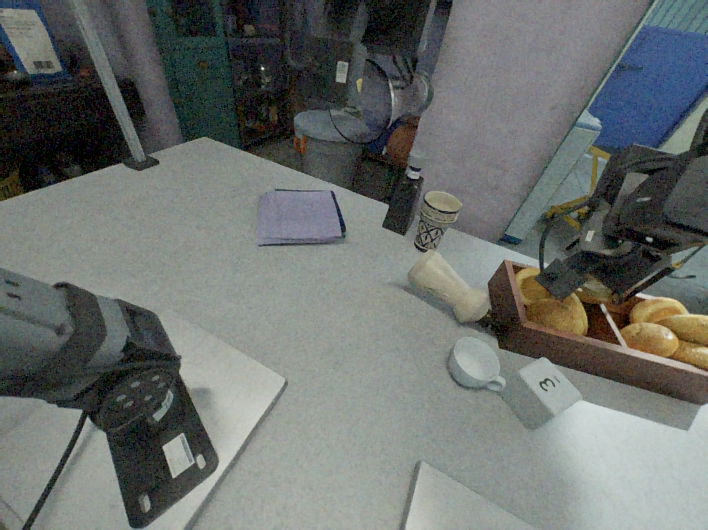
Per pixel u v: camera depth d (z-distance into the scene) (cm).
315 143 175.4
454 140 62.5
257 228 57.2
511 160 60.0
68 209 55.9
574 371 44.1
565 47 46.9
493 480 32.0
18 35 75.1
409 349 43.0
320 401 35.7
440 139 63.6
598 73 46.9
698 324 40.2
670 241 26.9
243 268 50.6
